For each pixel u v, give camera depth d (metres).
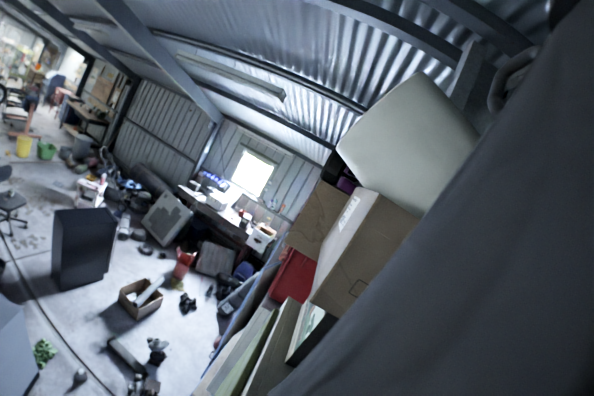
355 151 0.389
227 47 1.648
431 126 0.303
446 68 0.797
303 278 0.862
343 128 2.074
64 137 4.099
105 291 1.875
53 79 4.548
